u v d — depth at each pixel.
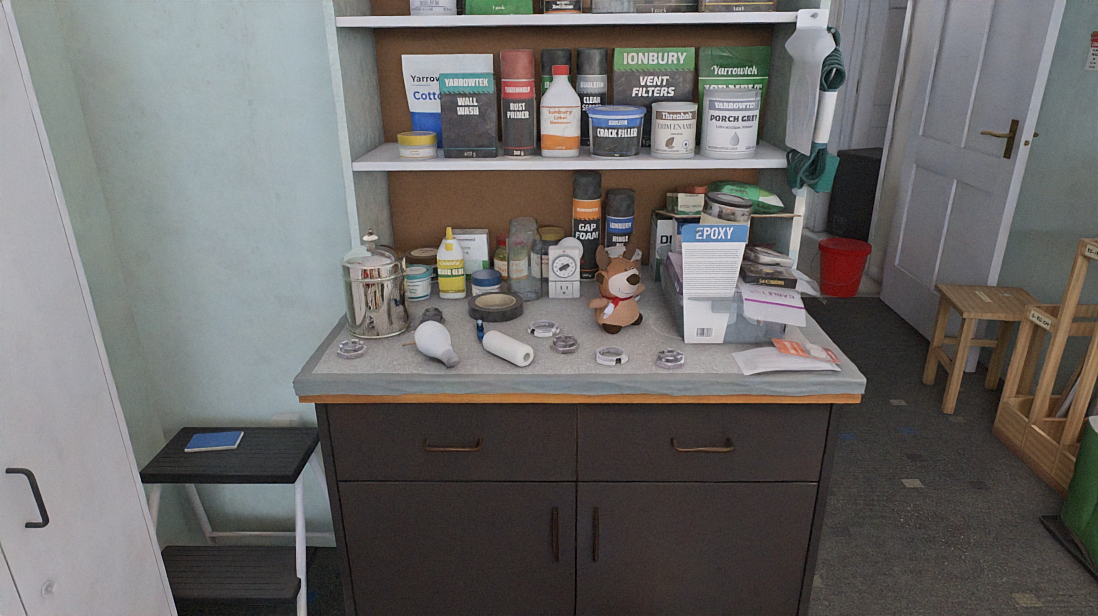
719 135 1.312
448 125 1.337
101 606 1.182
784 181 1.407
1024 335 2.413
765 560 1.294
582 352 1.221
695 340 1.242
